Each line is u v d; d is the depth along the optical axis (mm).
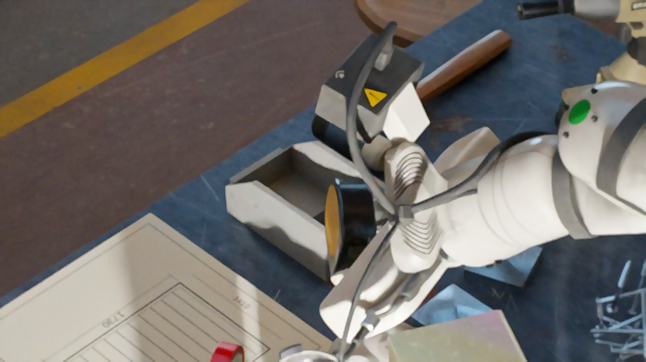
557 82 1892
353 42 3279
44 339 1576
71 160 2997
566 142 936
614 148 899
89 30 3329
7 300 1621
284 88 3160
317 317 1595
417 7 2335
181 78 3192
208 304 1610
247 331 1580
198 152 3009
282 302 1612
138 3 3404
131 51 3266
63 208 2890
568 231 996
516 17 1999
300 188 1742
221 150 3012
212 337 1574
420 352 1282
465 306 1568
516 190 999
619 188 897
